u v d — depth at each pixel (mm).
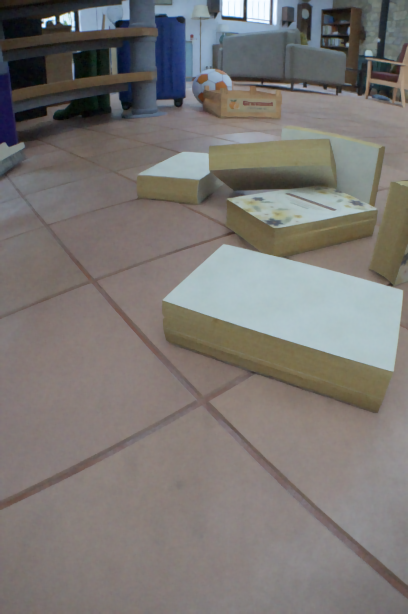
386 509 186
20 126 1705
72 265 411
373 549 167
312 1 6200
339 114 1868
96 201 584
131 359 290
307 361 249
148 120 1396
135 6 1200
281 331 256
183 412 252
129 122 1373
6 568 151
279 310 276
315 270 324
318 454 222
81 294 363
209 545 174
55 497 191
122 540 174
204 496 199
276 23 6273
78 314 336
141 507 192
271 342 256
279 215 431
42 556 160
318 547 171
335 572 158
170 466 215
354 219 450
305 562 165
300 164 471
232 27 6017
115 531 178
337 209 453
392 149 1077
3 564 152
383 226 373
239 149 499
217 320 270
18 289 371
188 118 1424
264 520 187
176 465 216
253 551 171
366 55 5712
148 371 280
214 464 217
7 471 201
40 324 323
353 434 233
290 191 503
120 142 1008
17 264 416
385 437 229
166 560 166
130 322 331
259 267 327
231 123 1294
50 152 969
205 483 206
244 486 205
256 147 490
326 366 244
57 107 2592
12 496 188
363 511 187
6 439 221
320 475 209
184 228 490
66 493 194
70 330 317
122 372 278
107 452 223
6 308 343
